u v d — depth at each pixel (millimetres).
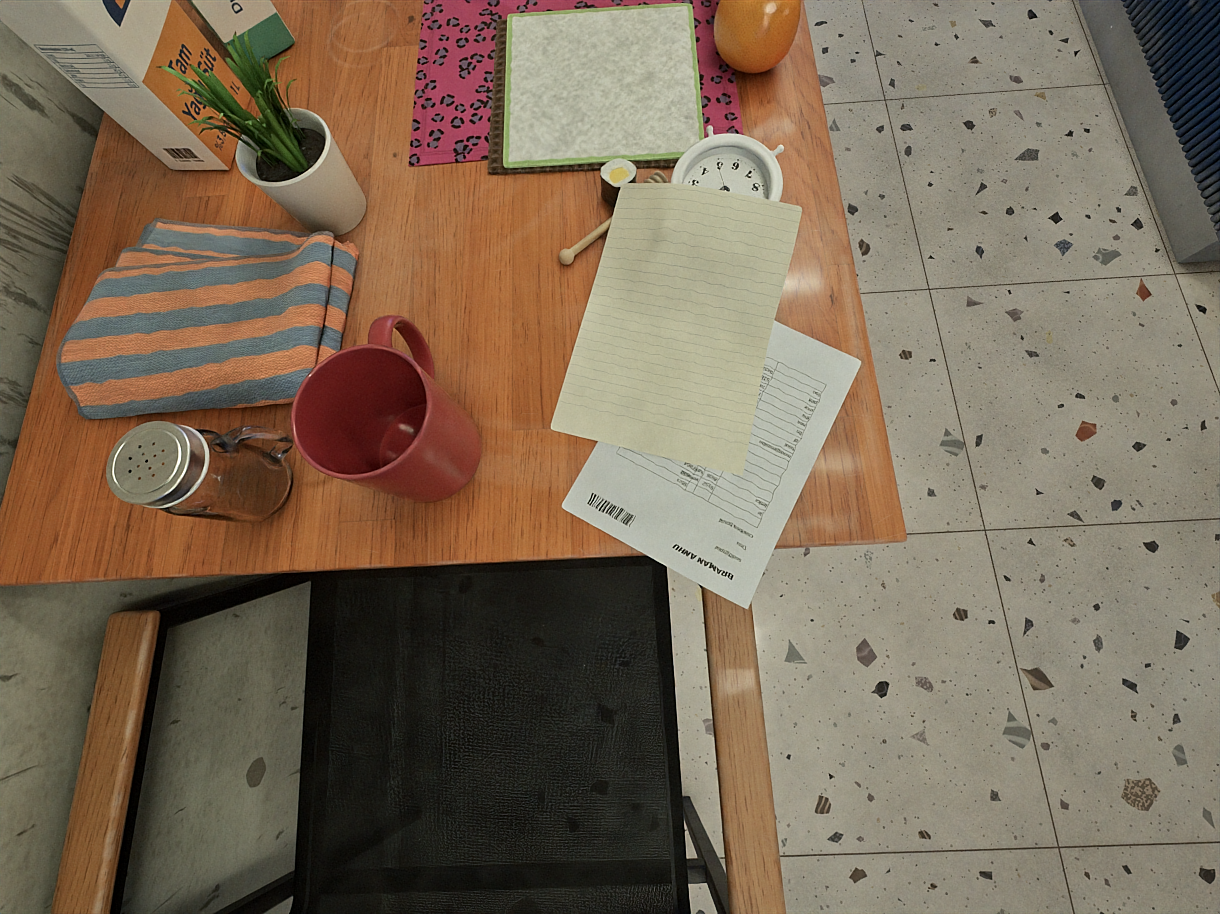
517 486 355
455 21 467
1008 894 894
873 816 932
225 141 427
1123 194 1239
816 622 1020
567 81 437
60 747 406
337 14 476
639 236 375
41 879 388
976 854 911
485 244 406
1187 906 879
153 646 435
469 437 333
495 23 464
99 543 357
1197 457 1072
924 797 936
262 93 328
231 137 433
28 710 386
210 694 551
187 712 522
